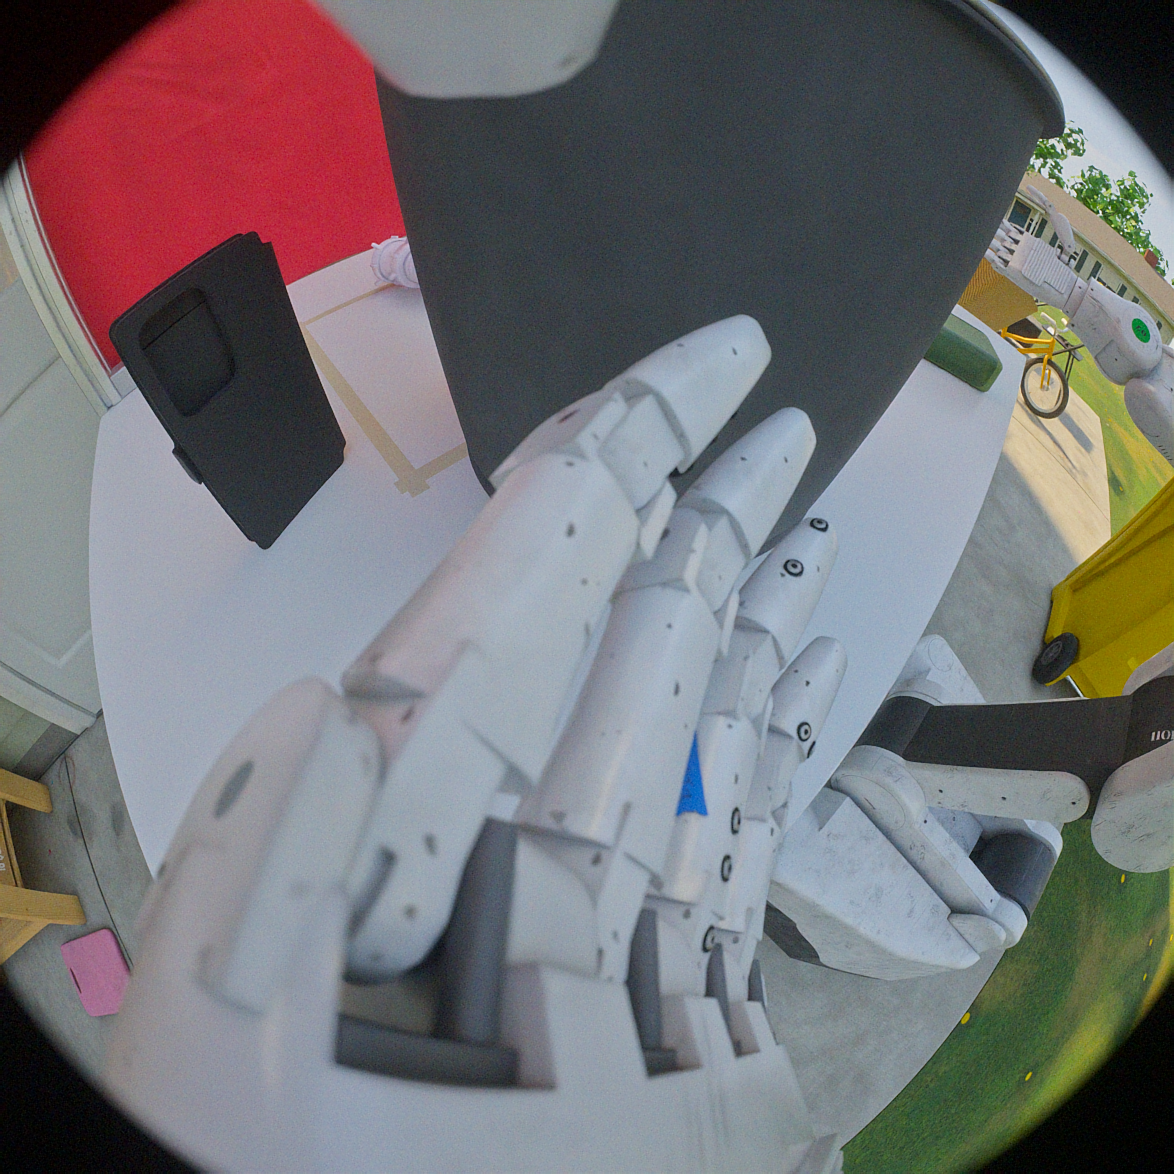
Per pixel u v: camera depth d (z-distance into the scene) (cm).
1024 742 35.8
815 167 6.8
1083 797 25.5
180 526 25.6
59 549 56.6
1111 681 74.5
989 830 53.7
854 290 9.8
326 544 25.3
